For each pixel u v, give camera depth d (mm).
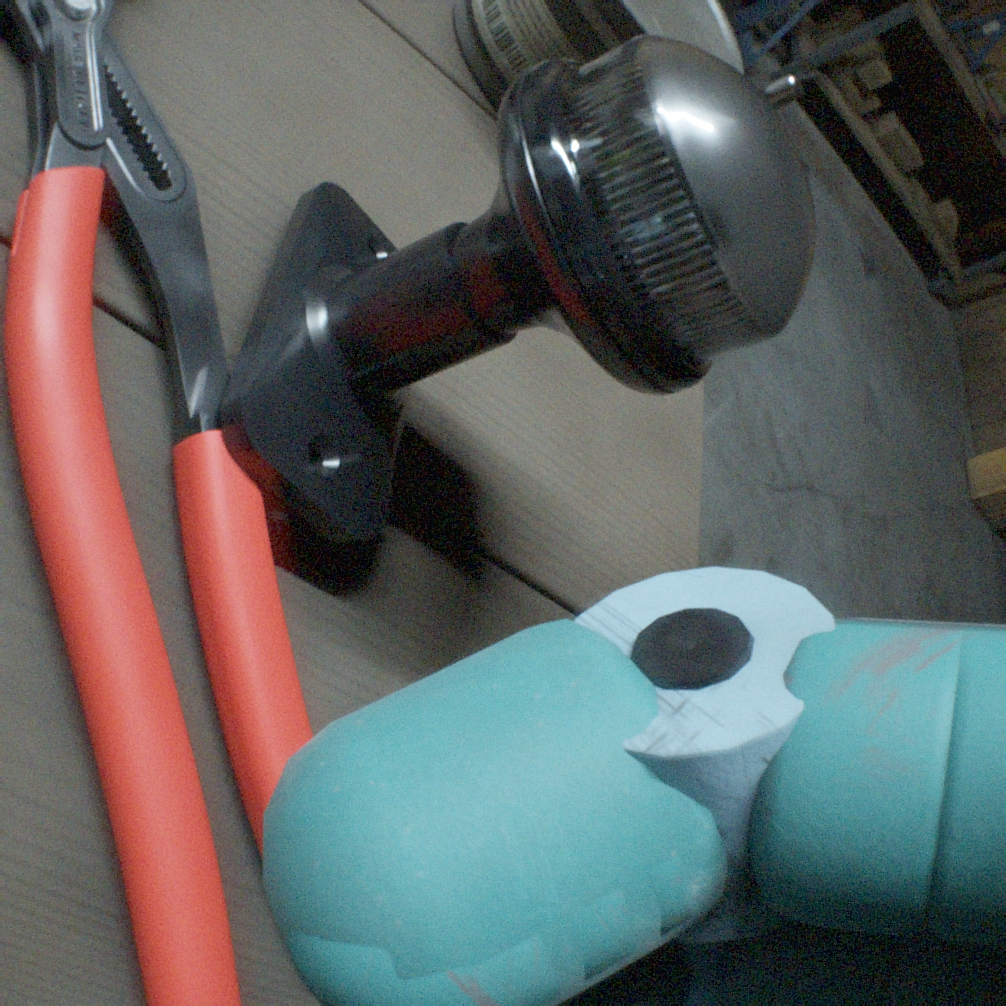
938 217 3789
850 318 3020
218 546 179
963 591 3126
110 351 188
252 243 224
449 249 192
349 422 205
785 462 2317
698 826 51
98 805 160
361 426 208
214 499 181
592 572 280
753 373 2331
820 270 2947
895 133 3484
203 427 185
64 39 182
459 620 237
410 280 194
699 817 51
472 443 259
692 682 54
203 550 180
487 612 245
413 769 51
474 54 309
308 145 247
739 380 2262
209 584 179
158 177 201
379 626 219
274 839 52
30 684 158
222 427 184
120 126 204
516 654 57
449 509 246
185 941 148
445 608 235
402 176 271
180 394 189
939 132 3834
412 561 232
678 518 322
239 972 168
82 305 169
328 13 269
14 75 186
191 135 219
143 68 213
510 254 178
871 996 60
